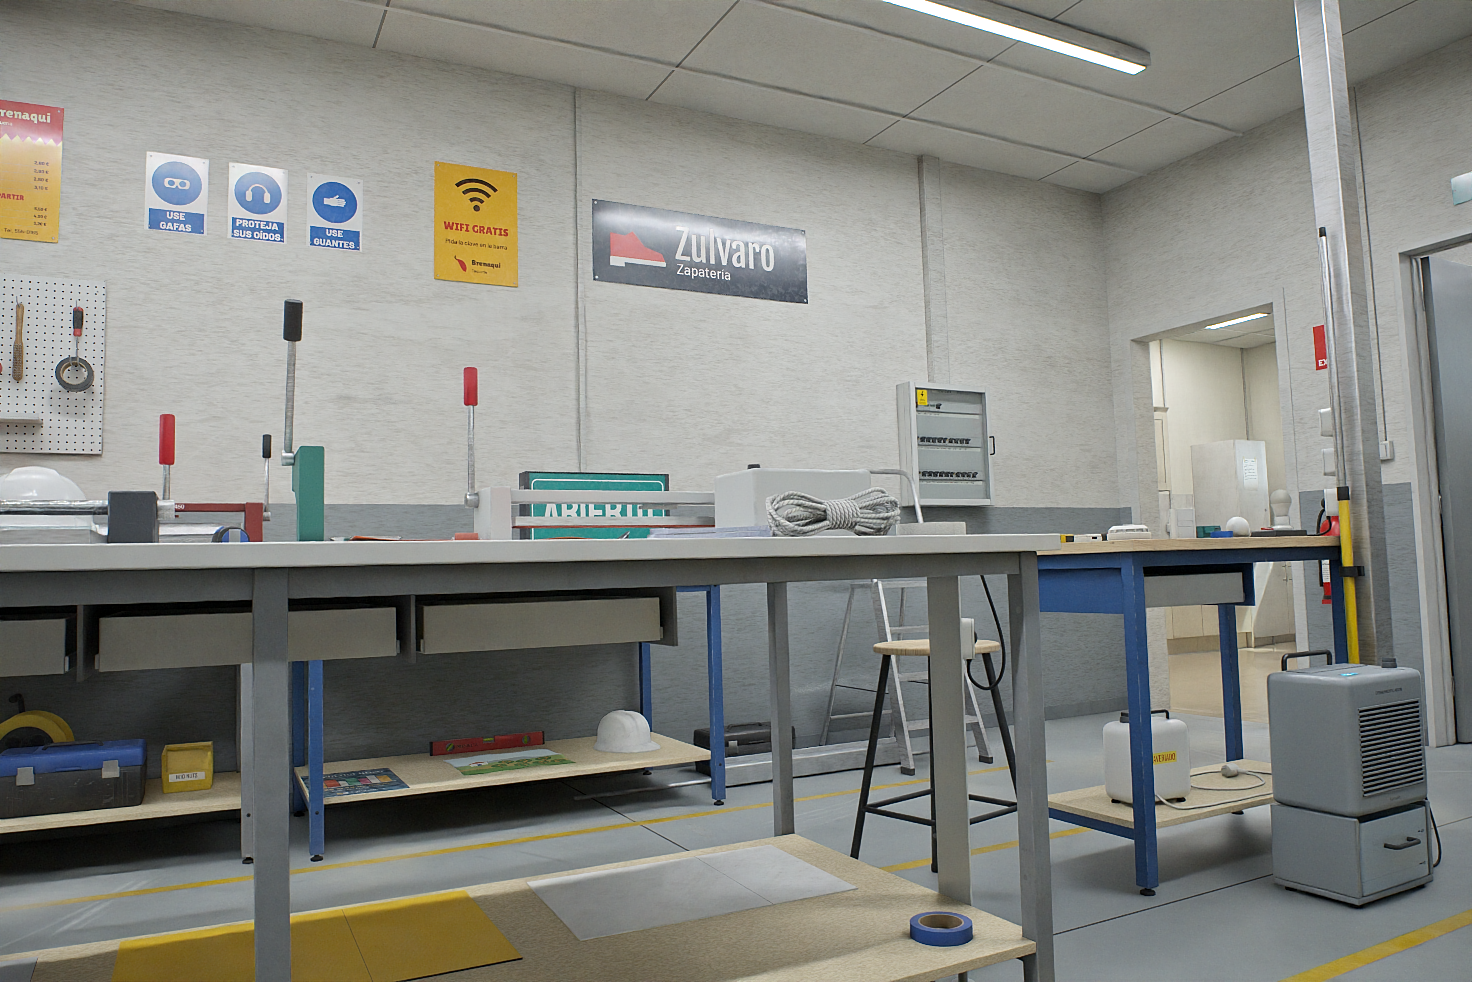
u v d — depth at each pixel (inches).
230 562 47.76
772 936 73.03
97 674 137.35
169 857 123.56
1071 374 226.81
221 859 122.44
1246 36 164.69
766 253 192.21
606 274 176.84
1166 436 367.54
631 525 82.85
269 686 49.17
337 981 65.92
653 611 78.68
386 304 159.40
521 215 170.79
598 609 76.64
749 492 78.90
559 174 174.51
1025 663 71.47
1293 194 193.00
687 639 178.59
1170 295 218.48
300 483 72.83
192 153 148.02
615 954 70.31
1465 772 148.42
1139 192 225.92
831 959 68.30
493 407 166.01
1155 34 163.84
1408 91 173.45
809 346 195.22
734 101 184.89
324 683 150.79
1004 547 69.79
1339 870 94.42
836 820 135.27
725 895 82.37
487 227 167.70
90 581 46.19
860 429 199.13
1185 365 395.12
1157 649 224.19
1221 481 380.06
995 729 205.71
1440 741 169.06
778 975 65.84
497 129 170.02
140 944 73.04
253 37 153.16
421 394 160.83
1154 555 103.96
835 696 191.61
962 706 79.46
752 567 62.20
